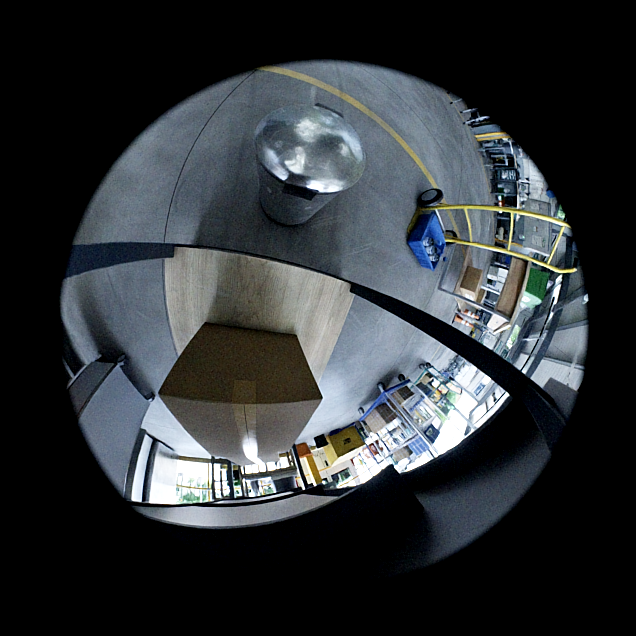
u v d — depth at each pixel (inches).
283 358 14.40
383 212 22.39
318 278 17.73
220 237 14.82
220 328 14.22
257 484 41.67
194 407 6.15
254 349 13.75
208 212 11.92
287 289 16.80
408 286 36.88
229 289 13.68
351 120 8.19
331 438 80.56
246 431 9.80
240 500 12.38
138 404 11.45
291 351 16.18
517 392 2.50
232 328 15.37
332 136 4.02
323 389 44.73
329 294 19.60
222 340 12.60
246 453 13.30
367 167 15.81
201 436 7.92
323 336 23.06
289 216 13.50
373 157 14.55
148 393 16.55
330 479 80.54
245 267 13.36
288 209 11.28
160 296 13.38
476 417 164.35
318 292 18.76
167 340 16.83
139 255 3.96
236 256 12.31
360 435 88.84
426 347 73.68
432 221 24.02
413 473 6.90
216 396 7.15
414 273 35.34
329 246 22.68
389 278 32.15
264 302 16.35
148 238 8.16
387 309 13.96
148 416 18.61
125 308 9.29
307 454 66.29
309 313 19.83
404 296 38.25
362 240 24.33
